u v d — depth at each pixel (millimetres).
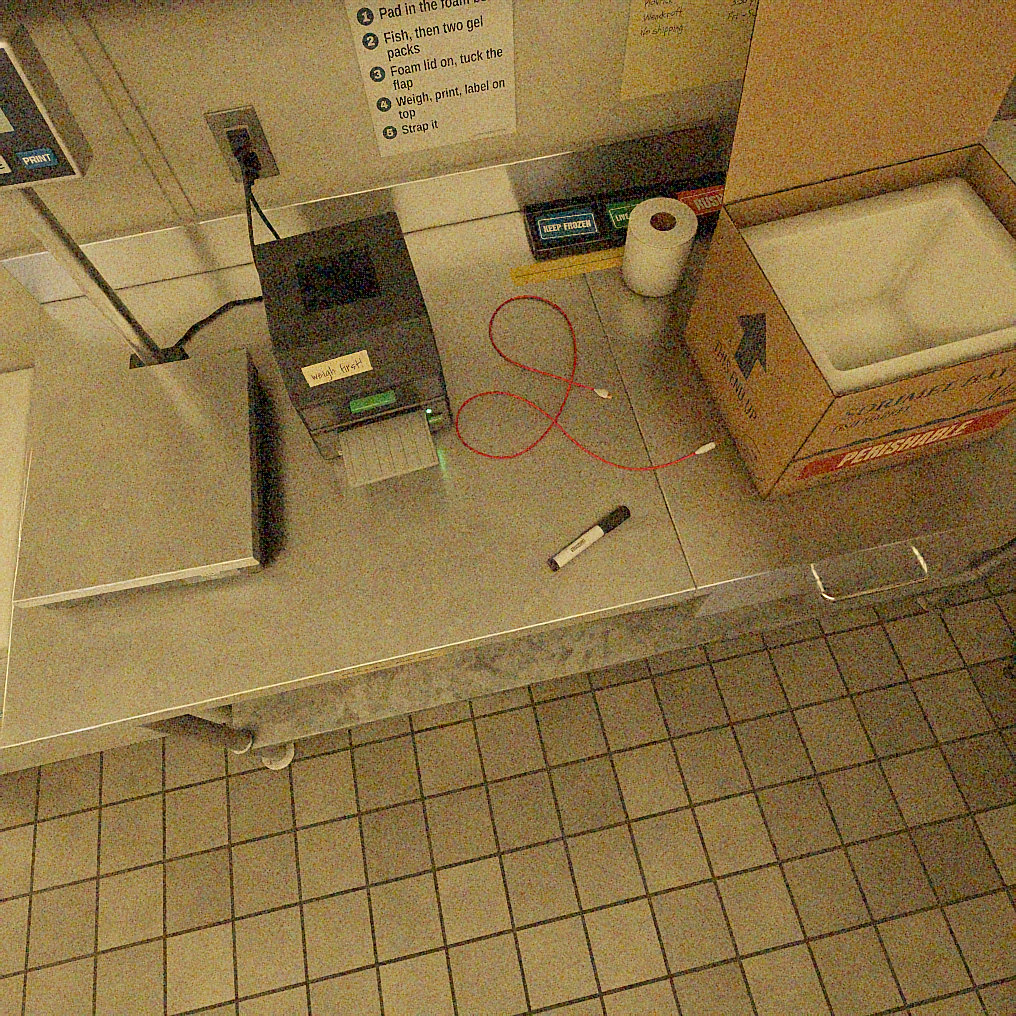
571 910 1536
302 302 880
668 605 1439
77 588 862
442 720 1722
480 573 932
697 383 1047
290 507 986
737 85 1114
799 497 960
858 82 769
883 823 1584
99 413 973
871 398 749
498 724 1712
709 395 1037
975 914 1501
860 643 1760
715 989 1464
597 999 1465
